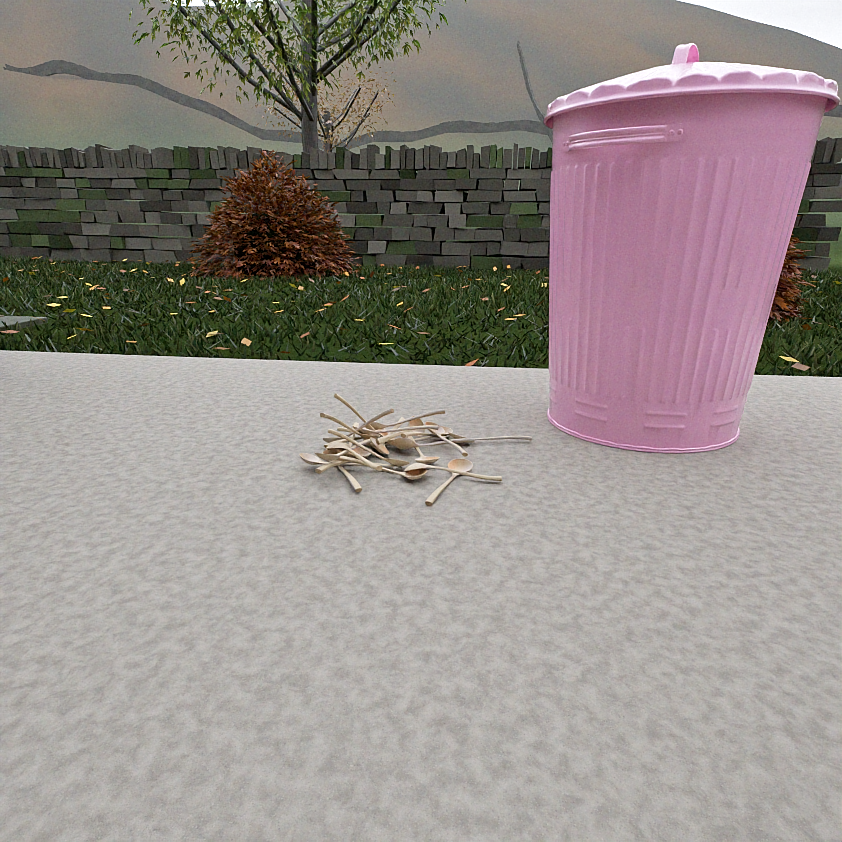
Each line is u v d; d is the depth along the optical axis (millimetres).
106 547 811
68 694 564
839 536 851
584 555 796
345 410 1392
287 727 526
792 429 1281
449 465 1060
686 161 969
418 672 589
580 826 444
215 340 2900
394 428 1193
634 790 472
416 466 1013
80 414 1353
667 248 1018
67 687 573
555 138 1146
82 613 677
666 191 991
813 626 664
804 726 534
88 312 3784
